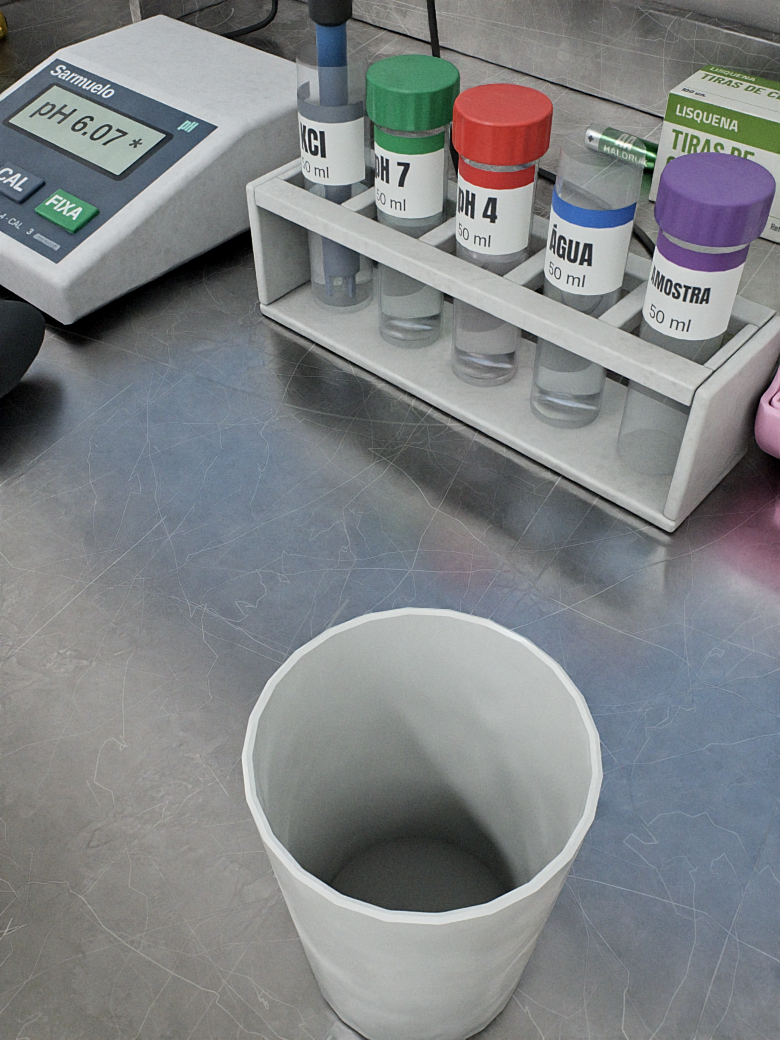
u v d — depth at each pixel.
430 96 0.362
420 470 0.398
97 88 0.517
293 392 0.433
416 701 0.245
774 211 0.509
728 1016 0.254
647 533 0.373
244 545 0.370
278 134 0.497
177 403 0.428
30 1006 0.257
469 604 0.349
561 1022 0.253
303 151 0.416
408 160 0.381
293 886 0.190
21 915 0.273
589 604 0.349
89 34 0.726
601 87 0.639
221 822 0.292
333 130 0.401
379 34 0.723
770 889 0.277
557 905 0.274
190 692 0.324
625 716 0.317
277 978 0.261
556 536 0.372
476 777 0.258
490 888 0.275
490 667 0.230
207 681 0.327
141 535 0.373
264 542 0.371
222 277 0.498
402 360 0.439
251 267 0.504
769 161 0.496
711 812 0.294
